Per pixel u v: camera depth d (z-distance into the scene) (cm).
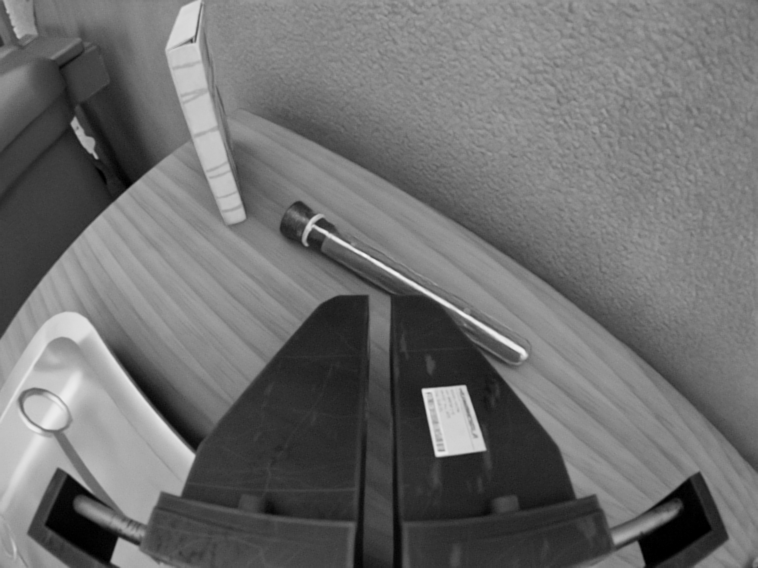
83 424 9.7
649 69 7.1
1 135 14.4
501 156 14.8
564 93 10.4
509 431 5.9
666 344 15.1
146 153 53.1
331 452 5.7
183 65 7.6
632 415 13.0
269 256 15.0
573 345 14.6
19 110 15.1
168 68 25.2
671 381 16.5
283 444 5.8
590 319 15.4
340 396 6.9
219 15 16.4
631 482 11.3
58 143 23.2
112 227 14.7
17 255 23.7
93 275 13.2
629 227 12.6
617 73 8.2
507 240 18.8
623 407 13.2
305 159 18.2
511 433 5.9
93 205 33.5
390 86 15.3
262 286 14.2
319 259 15.2
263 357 12.8
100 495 6.5
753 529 7.8
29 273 26.7
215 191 13.1
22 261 24.9
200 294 13.7
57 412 9.3
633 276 14.2
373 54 14.2
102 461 9.2
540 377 13.7
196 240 14.9
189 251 14.6
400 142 18.1
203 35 8.9
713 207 8.5
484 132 14.4
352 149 20.9
